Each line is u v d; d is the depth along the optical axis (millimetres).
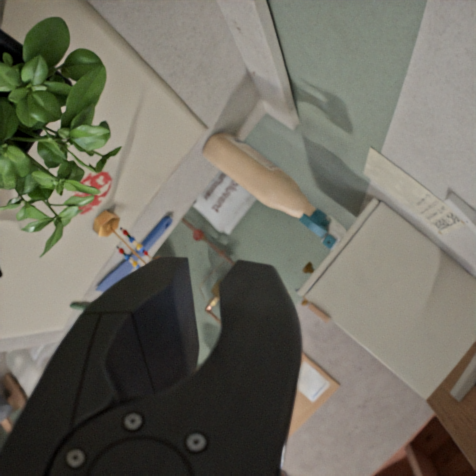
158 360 131
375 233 745
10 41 155
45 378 85
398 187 599
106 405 79
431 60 262
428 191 510
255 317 108
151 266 141
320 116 586
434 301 695
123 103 387
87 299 620
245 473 65
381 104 399
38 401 78
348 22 299
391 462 1882
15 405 2247
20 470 62
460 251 623
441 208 524
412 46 265
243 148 584
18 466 63
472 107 272
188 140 546
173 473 65
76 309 592
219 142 580
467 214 438
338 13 297
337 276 757
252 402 80
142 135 453
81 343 96
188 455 69
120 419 76
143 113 426
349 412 1862
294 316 109
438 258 702
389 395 1815
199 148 590
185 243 2235
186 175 617
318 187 1160
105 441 71
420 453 1742
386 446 1777
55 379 85
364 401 1848
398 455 1877
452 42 224
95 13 277
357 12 276
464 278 682
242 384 85
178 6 344
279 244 2080
